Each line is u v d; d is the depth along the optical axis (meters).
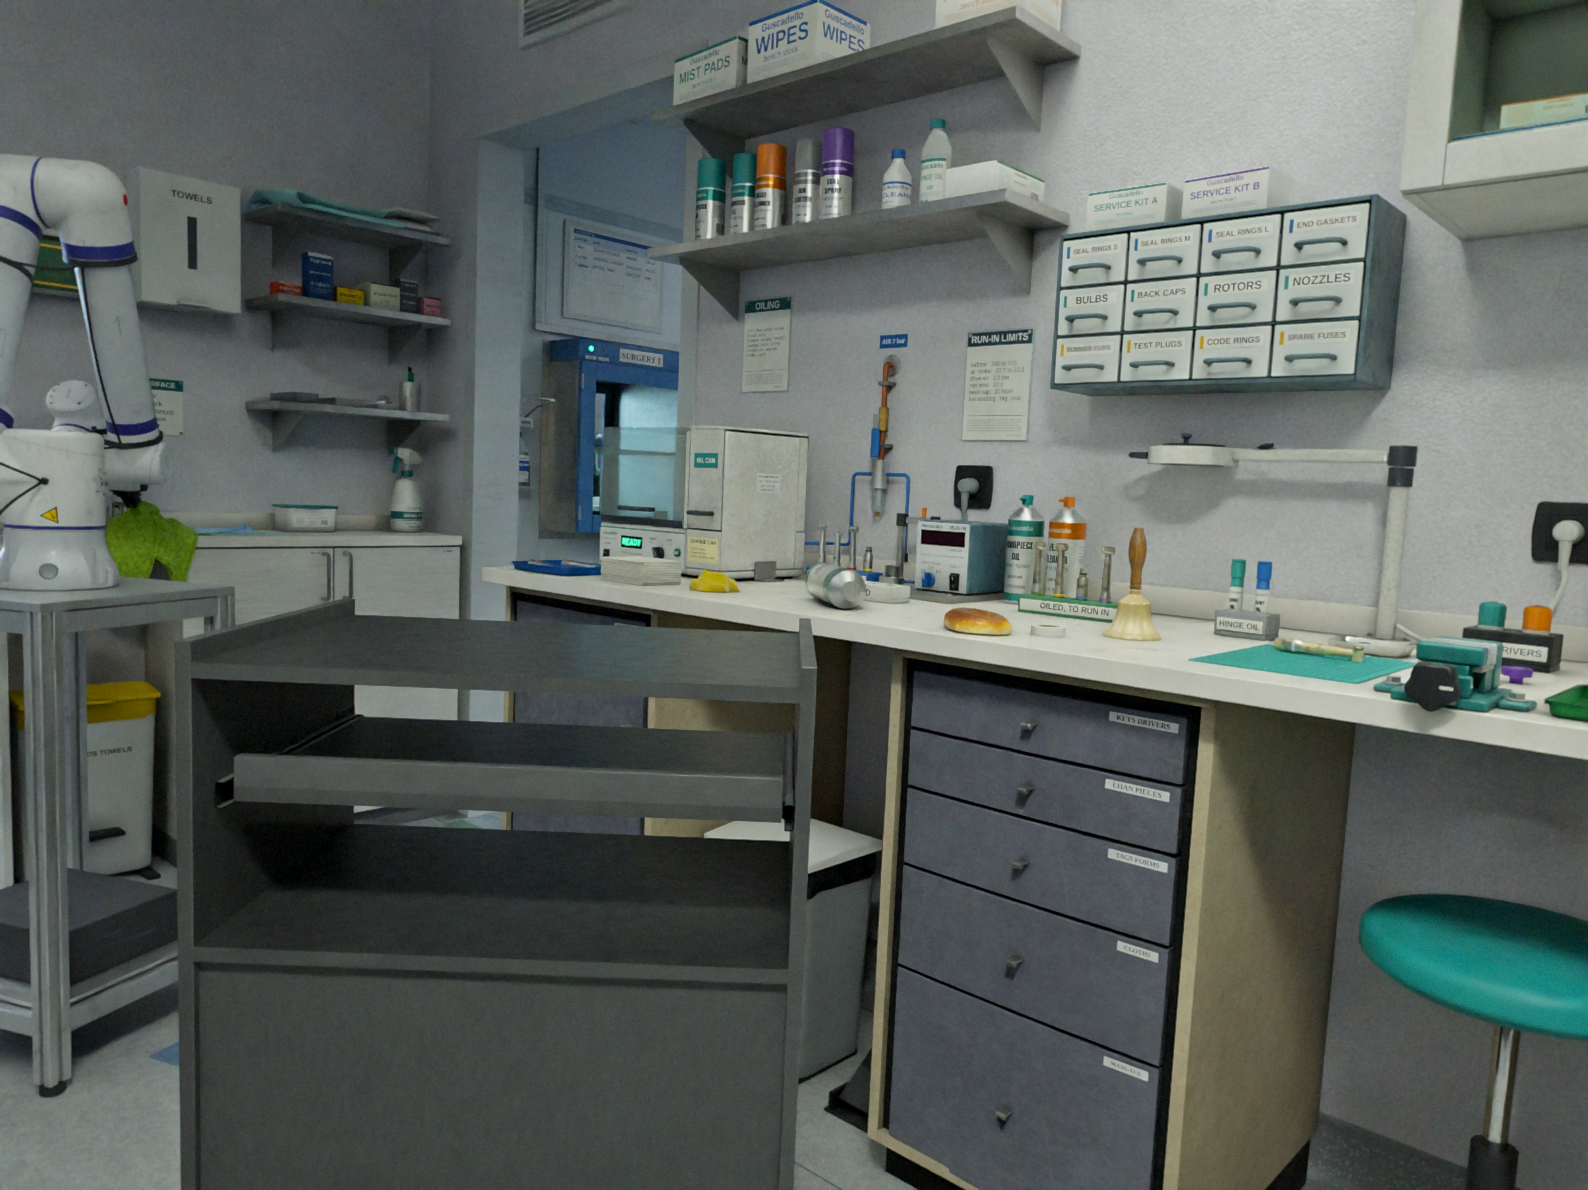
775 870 1.373
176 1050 2.108
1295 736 1.596
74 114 2.900
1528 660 1.465
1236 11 1.879
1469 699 1.145
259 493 3.330
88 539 2.070
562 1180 1.123
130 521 2.794
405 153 3.554
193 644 1.061
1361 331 1.631
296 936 1.119
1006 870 1.591
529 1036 1.107
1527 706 1.146
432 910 1.200
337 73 3.375
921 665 1.692
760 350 2.649
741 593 2.041
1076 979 1.524
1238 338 1.747
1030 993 1.573
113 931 2.101
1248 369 1.740
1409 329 1.724
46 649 1.861
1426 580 1.723
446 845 1.411
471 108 3.435
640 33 2.895
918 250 2.336
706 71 2.472
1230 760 1.427
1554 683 1.367
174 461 3.153
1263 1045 1.627
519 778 1.128
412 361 3.640
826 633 1.723
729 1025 1.108
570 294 4.045
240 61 3.176
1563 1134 1.634
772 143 2.408
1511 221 1.551
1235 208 1.774
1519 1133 1.671
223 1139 1.115
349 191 3.437
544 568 2.264
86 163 2.222
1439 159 1.404
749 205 2.496
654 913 1.220
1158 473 2.006
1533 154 1.337
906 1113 1.736
